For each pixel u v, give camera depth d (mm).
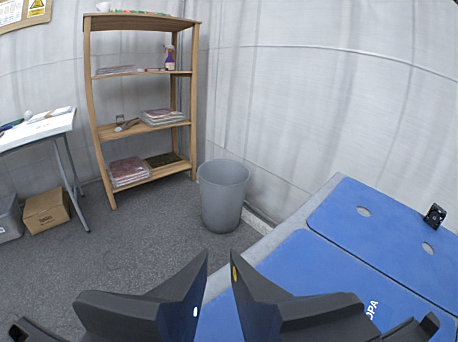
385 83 549
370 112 640
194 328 70
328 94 765
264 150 1160
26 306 409
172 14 1323
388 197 314
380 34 483
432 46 332
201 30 1266
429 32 315
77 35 897
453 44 252
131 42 1228
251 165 1286
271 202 1237
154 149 1841
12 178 878
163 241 1045
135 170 1313
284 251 203
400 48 443
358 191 330
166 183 1601
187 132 1845
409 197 574
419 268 153
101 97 1270
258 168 1243
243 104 1183
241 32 1003
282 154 1066
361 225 242
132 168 1338
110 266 819
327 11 605
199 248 1033
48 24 679
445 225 437
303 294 152
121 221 1134
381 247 199
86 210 1158
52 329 395
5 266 510
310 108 857
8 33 453
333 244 215
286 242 215
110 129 1170
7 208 663
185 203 1388
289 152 1027
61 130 641
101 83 1220
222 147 1481
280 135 1039
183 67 1596
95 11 889
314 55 745
